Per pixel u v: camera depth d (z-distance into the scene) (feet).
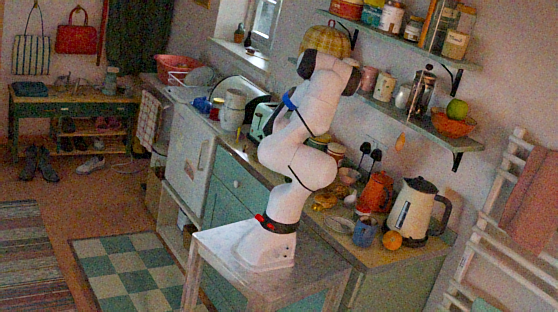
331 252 5.919
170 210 10.585
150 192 11.256
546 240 5.242
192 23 12.439
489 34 6.083
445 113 6.463
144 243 10.176
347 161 8.170
